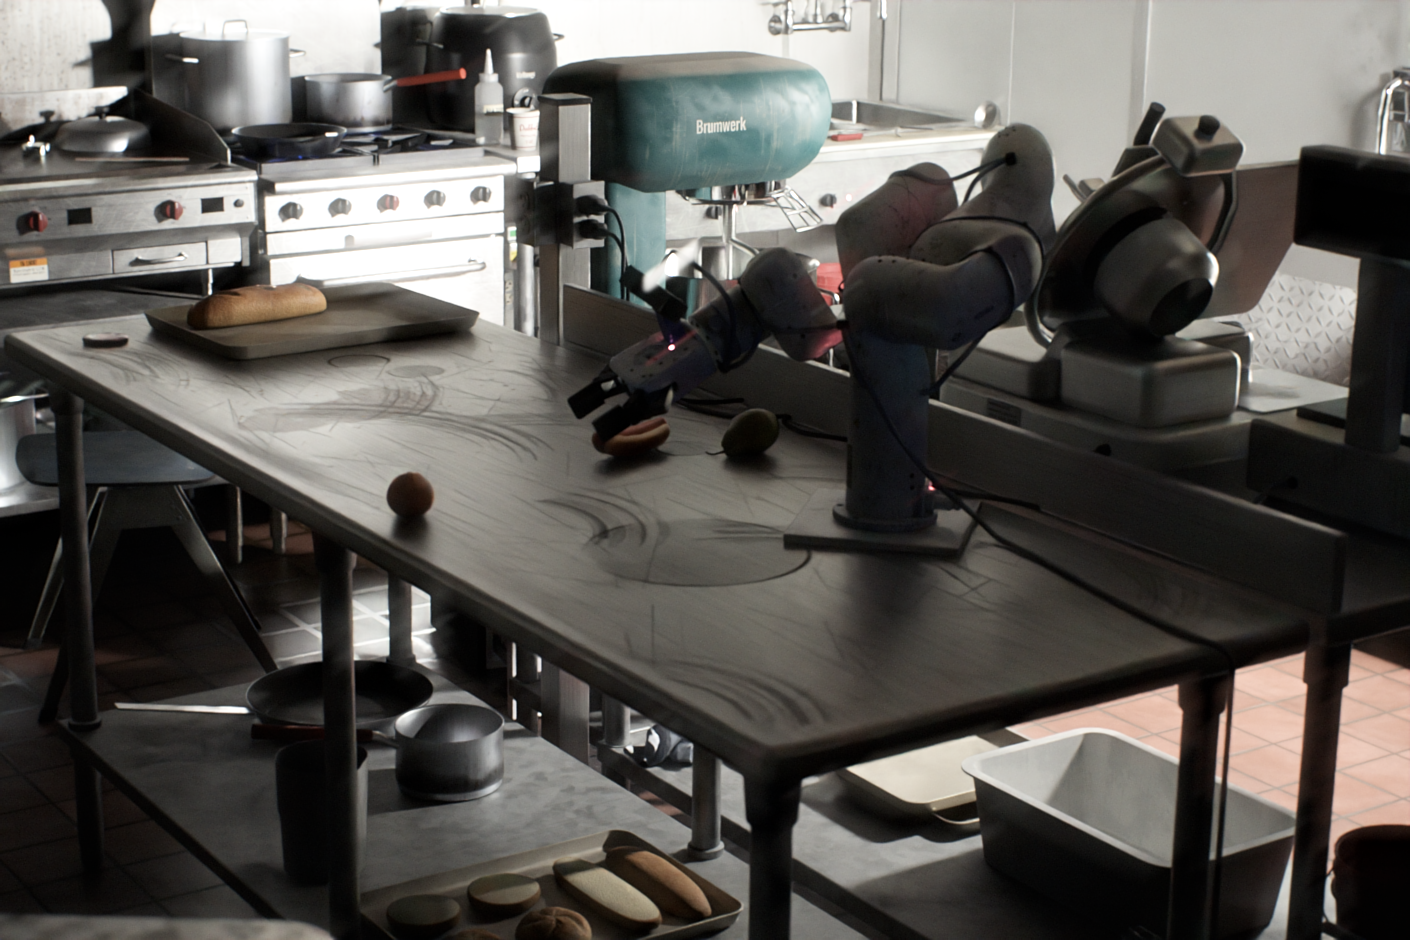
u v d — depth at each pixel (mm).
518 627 2675
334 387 3655
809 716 2395
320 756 3623
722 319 3009
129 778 3908
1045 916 3544
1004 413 3347
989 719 2453
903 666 2534
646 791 4528
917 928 3501
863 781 3894
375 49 6317
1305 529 2718
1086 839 3487
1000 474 3133
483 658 5051
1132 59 6425
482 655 5048
